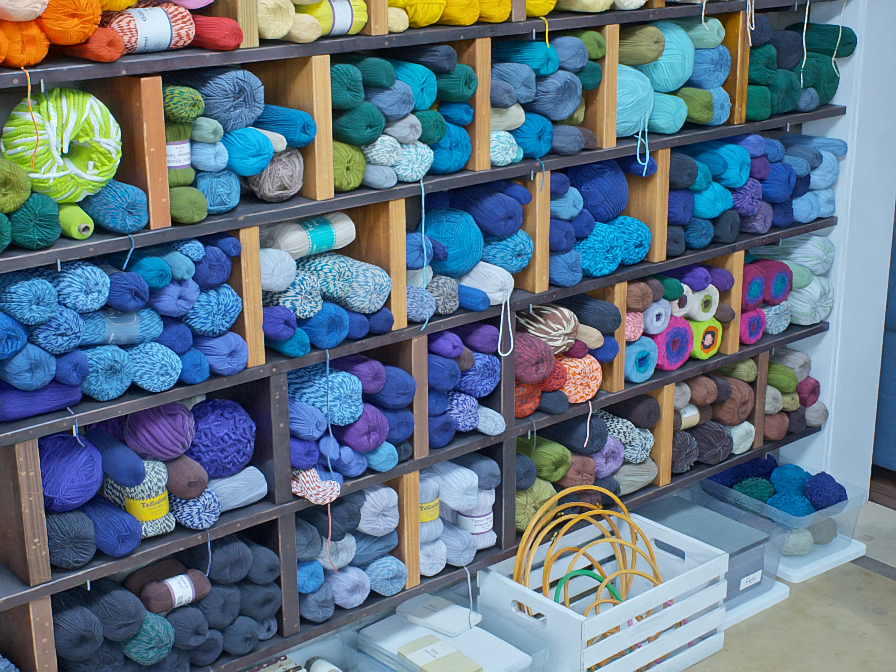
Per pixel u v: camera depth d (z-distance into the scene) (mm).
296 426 2645
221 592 2632
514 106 2842
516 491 3131
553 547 3158
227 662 2666
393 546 2896
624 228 3136
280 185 2515
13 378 2263
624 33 3056
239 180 2561
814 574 3580
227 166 2450
